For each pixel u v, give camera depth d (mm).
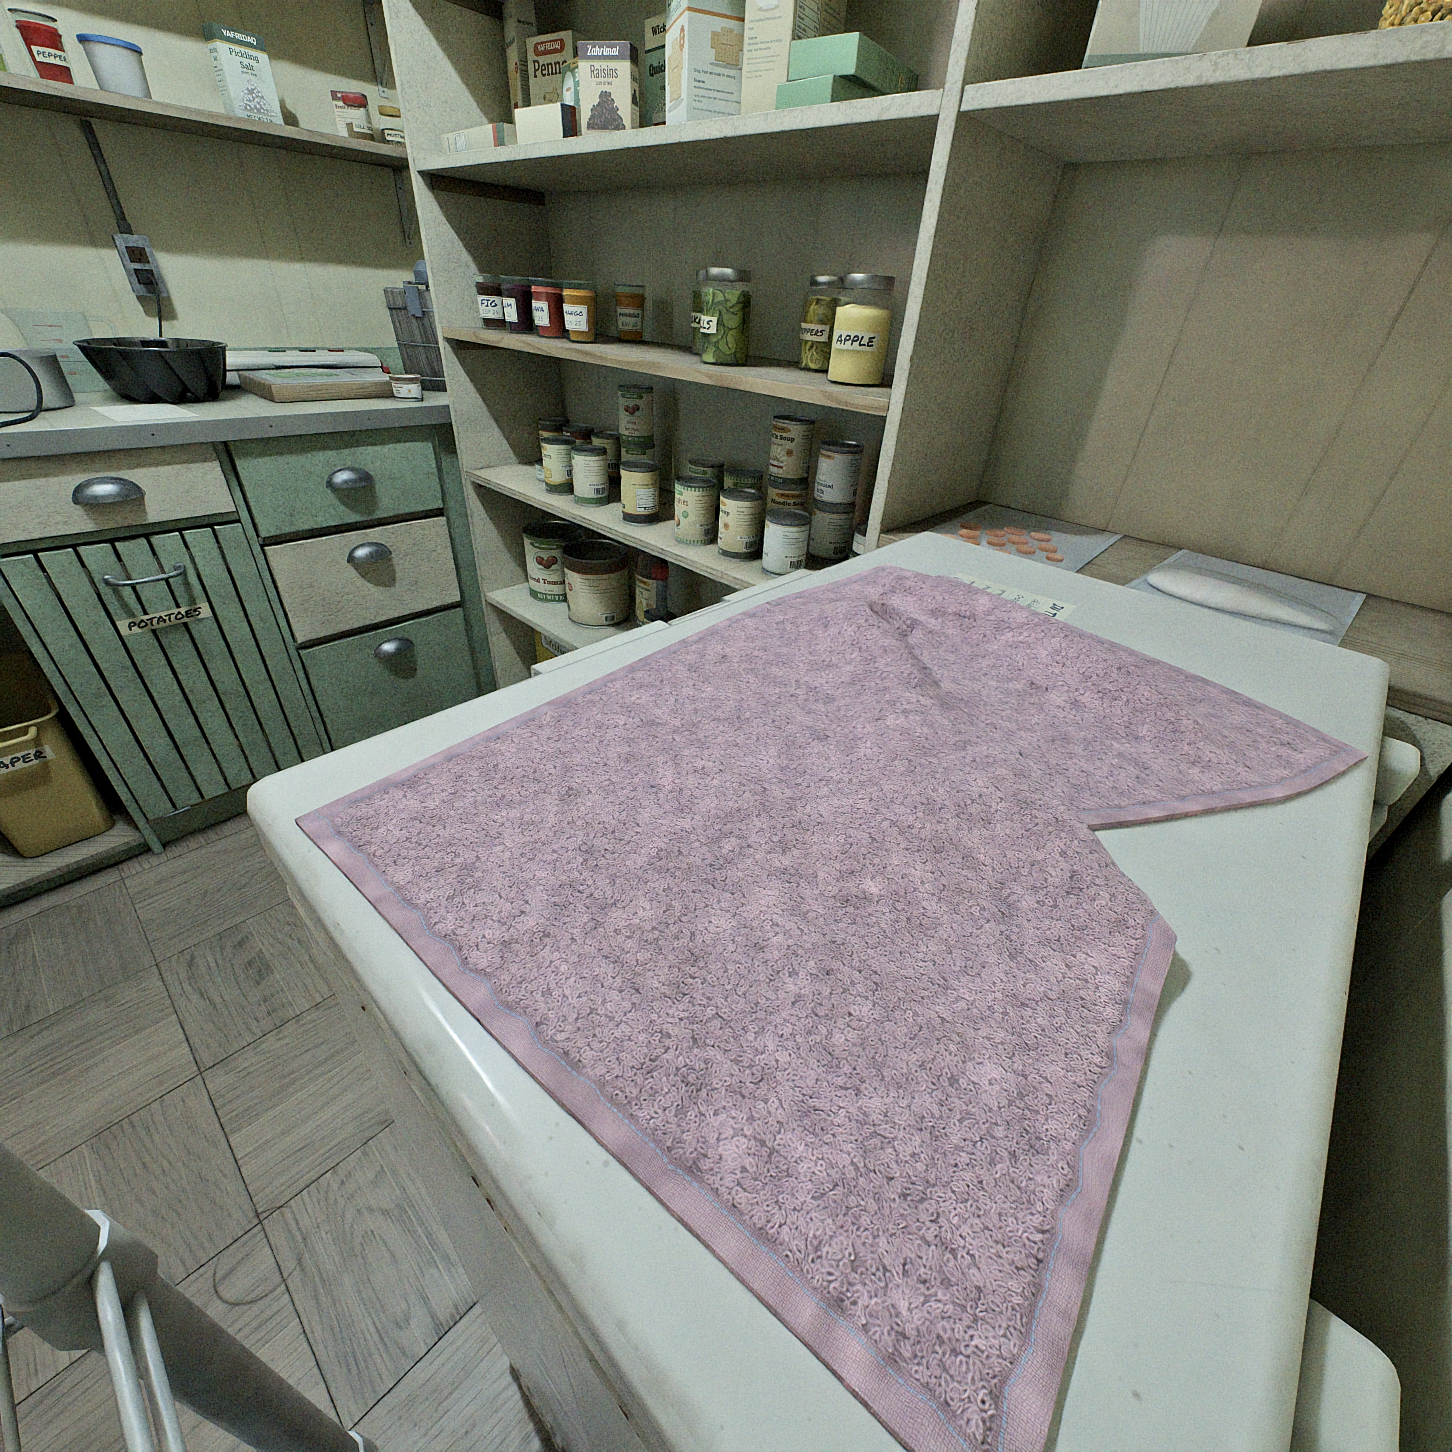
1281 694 491
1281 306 760
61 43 1199
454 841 306
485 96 1308
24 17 1178
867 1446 156
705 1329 172
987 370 910
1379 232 690
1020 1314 175
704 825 327
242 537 1358
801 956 266
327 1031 1179
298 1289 881
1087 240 857
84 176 1369
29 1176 209
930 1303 176
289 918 1377
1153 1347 174
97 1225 235
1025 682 471
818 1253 183
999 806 332
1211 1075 238
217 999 1218
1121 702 435
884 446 826
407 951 262
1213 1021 257
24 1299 217
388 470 1507
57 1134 1018
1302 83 509
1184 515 897
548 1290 227
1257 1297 184
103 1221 238
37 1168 979
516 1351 549
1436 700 568
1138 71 550
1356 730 453
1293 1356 177
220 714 1464
